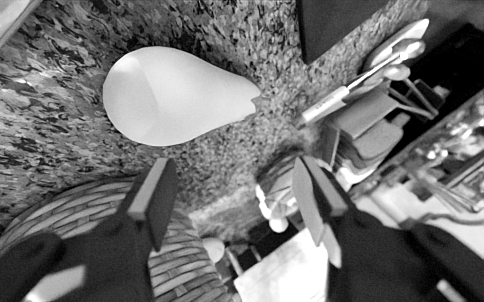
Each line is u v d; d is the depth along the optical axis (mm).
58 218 209
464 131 2714
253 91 215
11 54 132
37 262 52
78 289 59
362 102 457
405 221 5634
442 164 3269
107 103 134
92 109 182
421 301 62
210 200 456
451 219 5377
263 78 270
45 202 221
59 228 201
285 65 275
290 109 362
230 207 559
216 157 345
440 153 2698
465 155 7705
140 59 128
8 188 193
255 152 407
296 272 701
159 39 171
